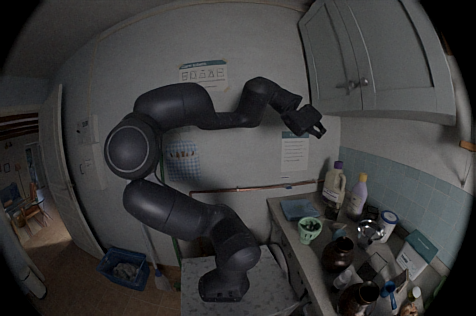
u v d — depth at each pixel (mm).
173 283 967
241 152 863
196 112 299
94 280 652
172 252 1069
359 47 268
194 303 351
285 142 851
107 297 546
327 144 862
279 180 914
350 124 721
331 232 510
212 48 703
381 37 147
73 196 751
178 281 1001
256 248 275
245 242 280
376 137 505
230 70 744
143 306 625
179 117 281
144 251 1080
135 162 182
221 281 381
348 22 246
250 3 599
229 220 356
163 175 842
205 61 723
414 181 241
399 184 339
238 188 867
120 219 984
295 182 921
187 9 602
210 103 317
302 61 723
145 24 610
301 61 724
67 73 607
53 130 586
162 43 673
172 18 618
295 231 582
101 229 1032
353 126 694
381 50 179
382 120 441
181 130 805
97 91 715
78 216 791
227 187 916
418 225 165
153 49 680
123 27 581
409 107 150
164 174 887
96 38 556
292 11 607
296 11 604
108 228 1021
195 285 441
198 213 291
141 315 525
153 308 638
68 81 636
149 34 641
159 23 621
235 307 338
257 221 988
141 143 187
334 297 210
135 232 1017
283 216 715
